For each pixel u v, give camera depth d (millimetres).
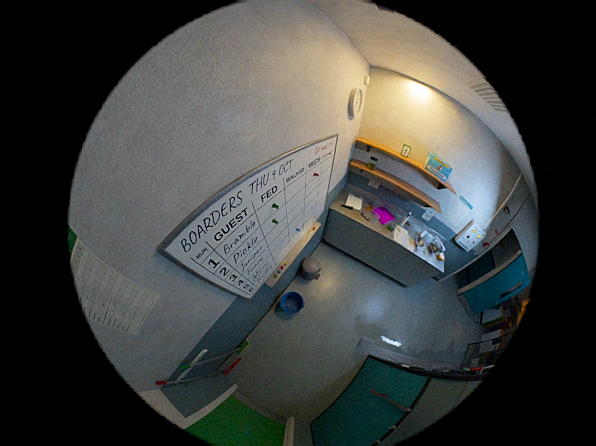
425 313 1469
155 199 185
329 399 770
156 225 208
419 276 1461
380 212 1671
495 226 490
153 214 192
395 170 1336
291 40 136
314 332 1503
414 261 1382
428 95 456
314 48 208
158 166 160
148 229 187
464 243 1012
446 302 1479
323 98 493
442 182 849
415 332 1296
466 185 729
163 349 218
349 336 1444
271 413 526
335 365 1168
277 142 459
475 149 407
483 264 1010
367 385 691
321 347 1359
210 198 335
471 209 792
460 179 764
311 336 1465
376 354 1204
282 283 1554
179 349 330
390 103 807
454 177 818
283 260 1135
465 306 1188
